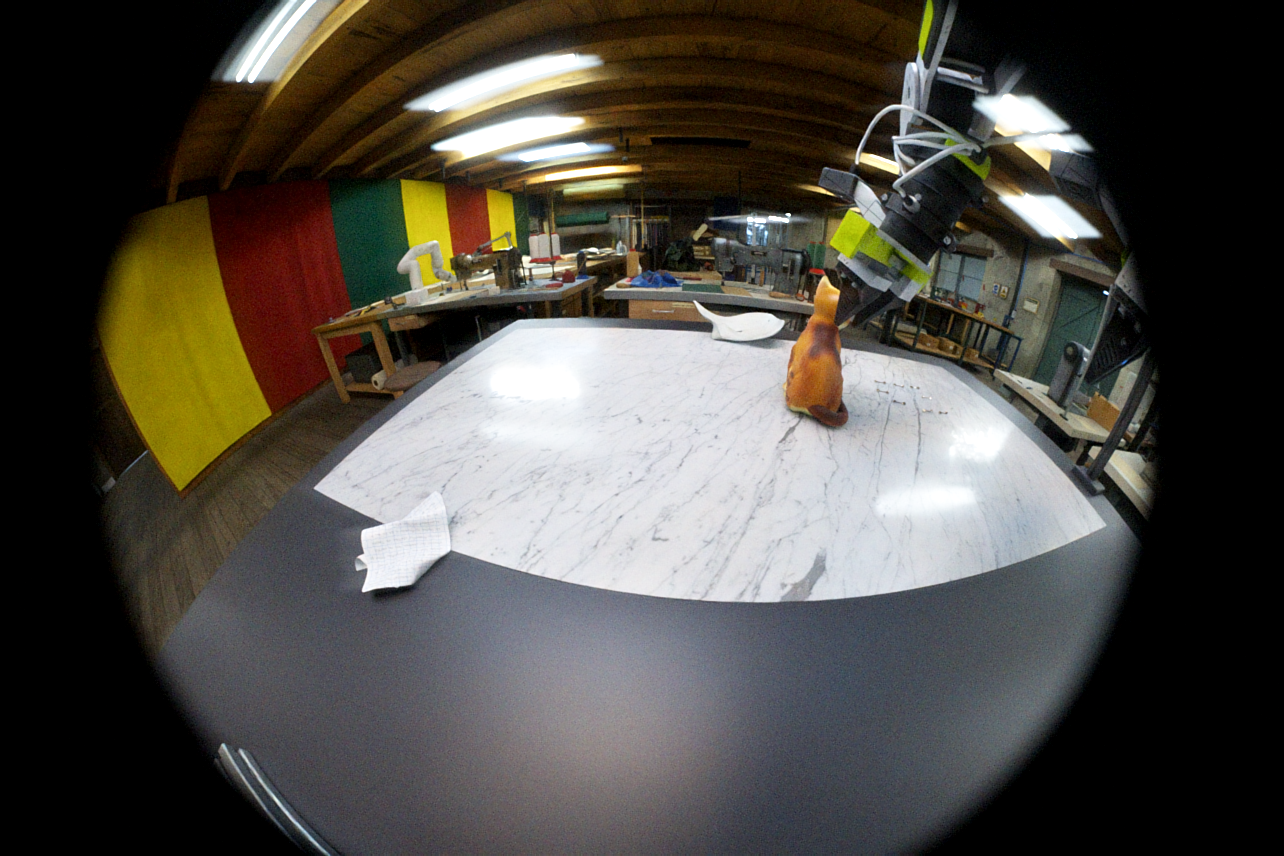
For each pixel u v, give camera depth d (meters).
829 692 0.083
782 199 6.254
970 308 3.567
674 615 0.131
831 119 1.668
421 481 0.212
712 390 0.331
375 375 2.049
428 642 0.110
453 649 0.109
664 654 0.114
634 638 0.121
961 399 0.309
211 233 0.799
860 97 1.140
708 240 4.822
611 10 0.810
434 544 0.157
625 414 0.292
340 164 1.946
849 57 0.722
